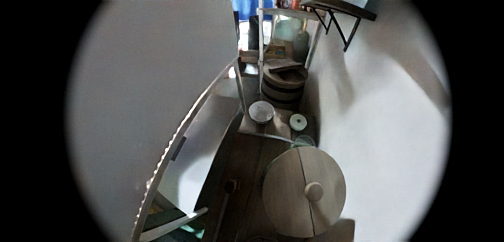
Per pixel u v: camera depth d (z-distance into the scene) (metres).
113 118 0.115
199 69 0.360
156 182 0.247
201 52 0.337
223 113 0.975
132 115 0.160
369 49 0.186
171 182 0.605
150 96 0.201
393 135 0.117
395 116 0.118
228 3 0.345
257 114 0.606
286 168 0.201
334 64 0.414
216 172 0.872
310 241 0.227
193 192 0.583
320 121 0.517
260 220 0.313
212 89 0.506
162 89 0.233
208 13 0.279
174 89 0.276
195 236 0.392
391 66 0.123
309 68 0.877
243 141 0.516
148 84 0.187
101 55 0.065
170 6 0.149
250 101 1.353
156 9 0.123
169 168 0.668
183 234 0.361
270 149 0.490
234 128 1.136
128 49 0.112
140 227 0.144
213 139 0.826
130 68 0.131
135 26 0.103
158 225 0.318
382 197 0.099
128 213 0.118
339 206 0.141
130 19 0.086
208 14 0.282
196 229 0.465
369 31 0.170
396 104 0.117
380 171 0.127
